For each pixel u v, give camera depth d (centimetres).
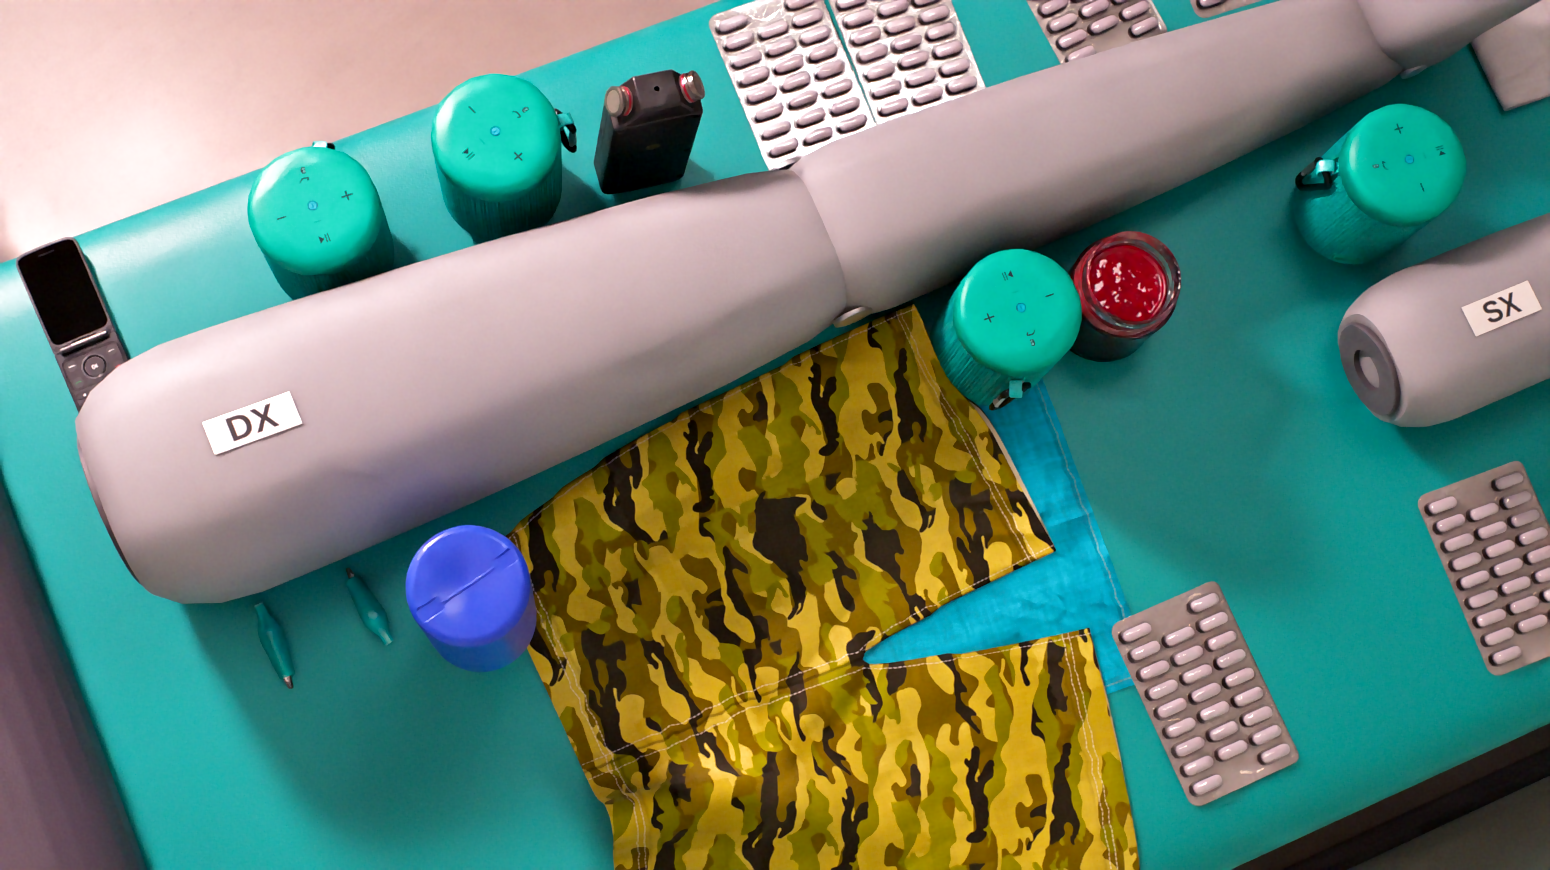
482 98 121.1
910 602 128.4
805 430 130.0
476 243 130.8
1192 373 133.4
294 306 117.3
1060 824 126.7
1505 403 135.0
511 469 119.3
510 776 124.4
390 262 127.6
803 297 122.0
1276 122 130.4
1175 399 133.0
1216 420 132.9
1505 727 131.9
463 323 116.8
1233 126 128.8
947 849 125.4
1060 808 126.9
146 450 112.2
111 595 124.4
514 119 121.0
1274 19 130.4
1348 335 130.0
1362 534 132.3
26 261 127.2
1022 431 131.5
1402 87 138.8
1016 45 136.8
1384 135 125.8
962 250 124.7
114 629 124.0
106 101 202.1
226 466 112.3
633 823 120.2
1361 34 131.1
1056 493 130.9
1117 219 135.0
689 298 119.7
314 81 204.5
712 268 120.4
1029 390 129.7
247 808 122.7
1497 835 173.3
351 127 203.9
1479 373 125.8
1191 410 132.9
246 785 122.9
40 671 119.0
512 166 120.4
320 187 119.1
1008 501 130.2
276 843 122.4
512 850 123.6
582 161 132.5
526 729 125.1
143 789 122.4
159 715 123.3
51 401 126.4
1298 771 129.1
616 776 124.1
